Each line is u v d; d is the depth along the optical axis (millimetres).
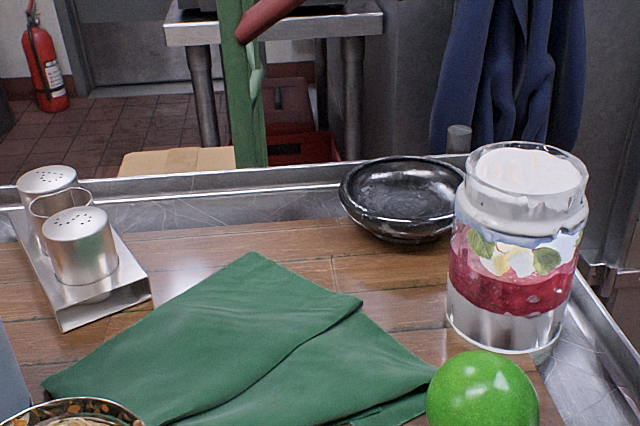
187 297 452
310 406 349
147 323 429
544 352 404
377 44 1361
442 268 475
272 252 498
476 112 1134
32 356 411
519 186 361
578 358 399
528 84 1079
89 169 2556
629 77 1237
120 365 389
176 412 340
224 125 2876
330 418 349
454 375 311
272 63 3209
